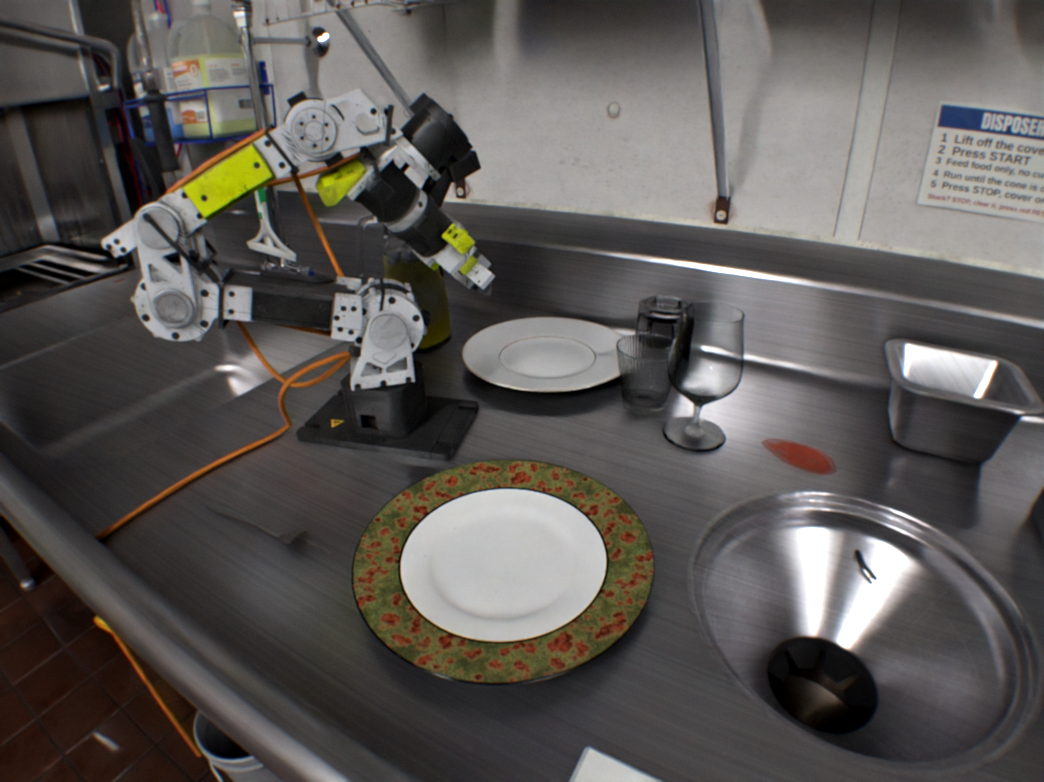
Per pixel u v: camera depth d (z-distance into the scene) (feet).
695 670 1.322
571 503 1.819
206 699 1.060
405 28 3.203
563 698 1.270
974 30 1.924
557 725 1.210
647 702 1.253
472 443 2.236
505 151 3.248
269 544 1.732
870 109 2.254
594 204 3.121
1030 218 2.090
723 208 2.762
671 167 2.821
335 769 0.924
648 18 2.551
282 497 1.942
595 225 3.086
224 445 2.235
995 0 1.838
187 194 1.654
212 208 1.695
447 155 1.885
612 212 3.082
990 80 1.972
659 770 1.107
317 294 1.936
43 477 2.022
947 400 1.903
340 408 2.428
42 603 4.736
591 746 1.163
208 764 3.553
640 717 1.220
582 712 1.237
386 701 1.264
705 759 1.122
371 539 1.654
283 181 2.256
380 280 2.126
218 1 3.825
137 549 1.694
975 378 2.170
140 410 3.817
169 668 1.121
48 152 4.949
